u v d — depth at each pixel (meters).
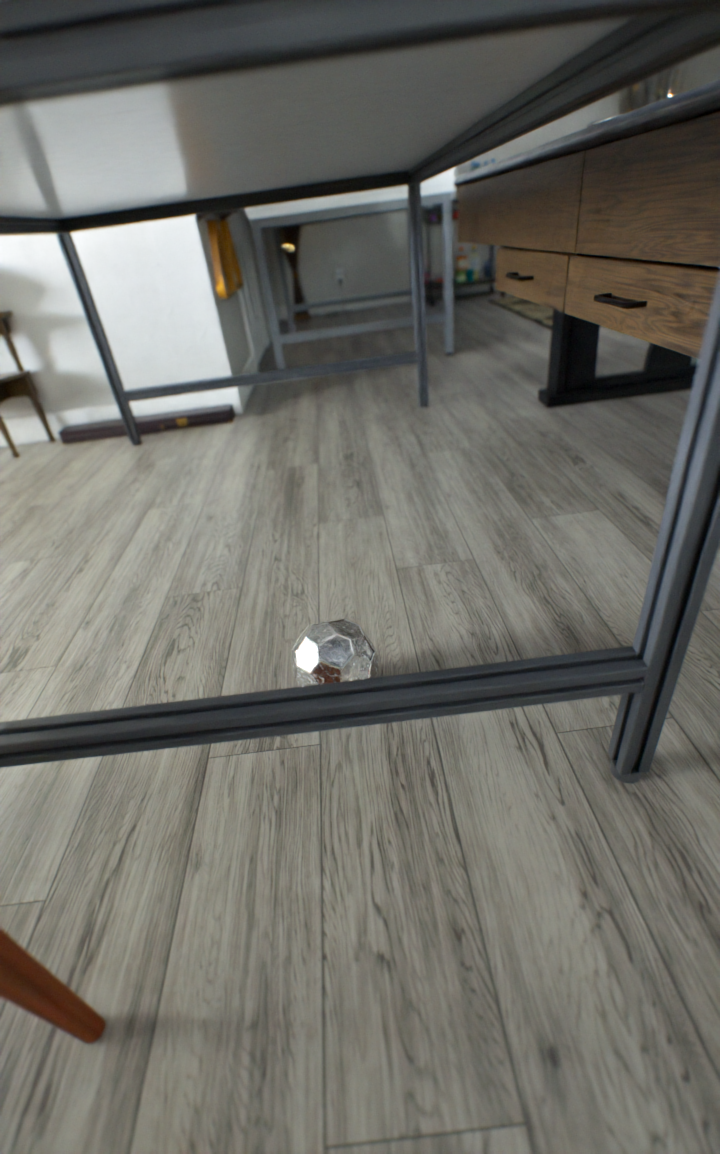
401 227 4.702
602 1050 0.510
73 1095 0.526
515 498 1.476
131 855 0.730
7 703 1.015
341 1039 0.539
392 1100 0.497
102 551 1.495
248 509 1.613
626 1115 0.472
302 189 1.815
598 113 4.358
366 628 1.081
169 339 2.324
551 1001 0.545
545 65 0.633
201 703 0.645
